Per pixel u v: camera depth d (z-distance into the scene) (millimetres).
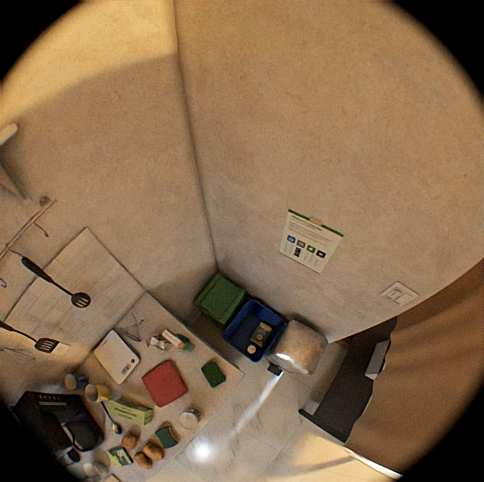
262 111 462
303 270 860
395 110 261
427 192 315
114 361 672
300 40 267
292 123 439
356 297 739
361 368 1146
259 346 1520
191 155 754
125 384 628
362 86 272
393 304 611
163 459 434
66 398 459
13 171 240
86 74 274
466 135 170
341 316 917
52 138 297
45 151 297
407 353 534
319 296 923
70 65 224
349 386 1077
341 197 499
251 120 503
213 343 1552
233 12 269
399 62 184
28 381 366
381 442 305
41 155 292
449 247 334
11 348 305
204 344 758
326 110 362
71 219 447
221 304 1346
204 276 1446
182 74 495
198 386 649
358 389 1049
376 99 273
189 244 1072
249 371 1401
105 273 636
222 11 275
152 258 856
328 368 1364
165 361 694
